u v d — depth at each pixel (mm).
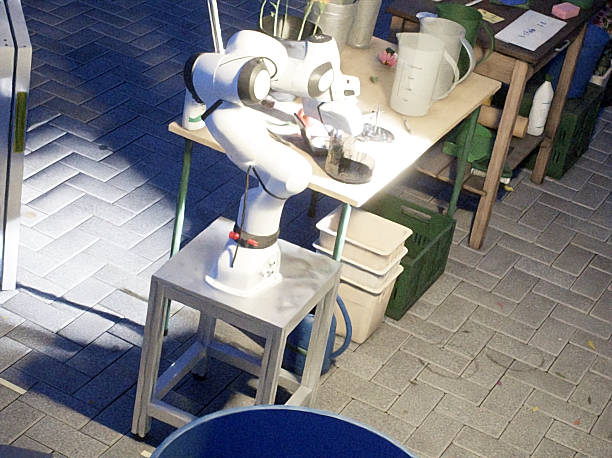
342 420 2908
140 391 3865
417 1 5033
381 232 4526
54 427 3942
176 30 6479
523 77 4832
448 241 4930
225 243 3870
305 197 5319
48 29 6259
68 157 5285
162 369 4254
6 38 4062
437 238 4766
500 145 4975
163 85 5955
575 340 4770
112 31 6351
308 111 3900
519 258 5195
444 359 4545
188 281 3676
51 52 6056
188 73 3348
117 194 5108
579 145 5941
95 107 5675
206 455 2886
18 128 4170
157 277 3672
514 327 4777
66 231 4839
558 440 4275
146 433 3952
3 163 4205
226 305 3613
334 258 3967
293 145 4034
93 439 3925
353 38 4706
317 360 4007
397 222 5007
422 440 4164
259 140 3444
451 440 4191
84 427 3962
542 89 5474
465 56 4567
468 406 4346
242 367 4139
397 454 2867
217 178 5334
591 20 5940
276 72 3401
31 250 4698
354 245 4373
